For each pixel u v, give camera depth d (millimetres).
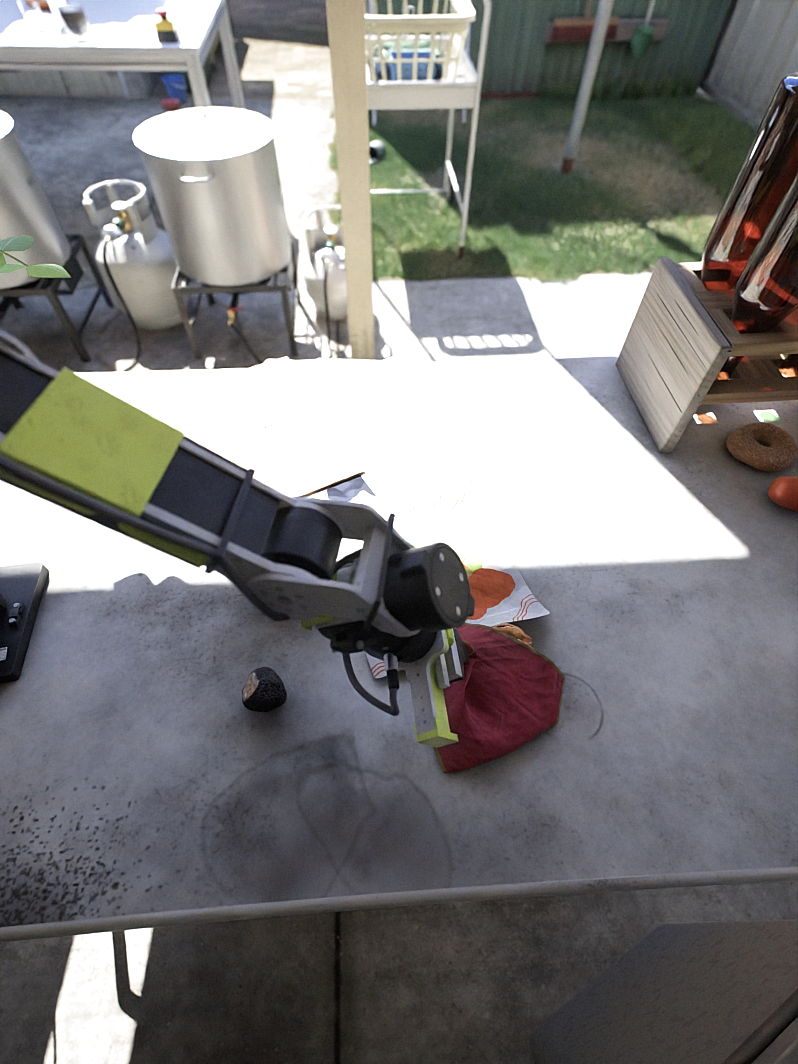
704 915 1083
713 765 531
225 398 845
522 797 512
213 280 1891
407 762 529
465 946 1049
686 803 510
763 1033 523
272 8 5592
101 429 317
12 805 507
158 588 645
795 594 646
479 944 1051
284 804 507
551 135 3571
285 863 479
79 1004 1000
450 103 2125
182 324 2287
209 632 611
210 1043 969
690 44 3859
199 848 486
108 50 1947
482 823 498
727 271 758
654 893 1103
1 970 1029
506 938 1057
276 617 373
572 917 1078
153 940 1053
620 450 788
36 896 465
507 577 656
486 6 1894
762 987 612
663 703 566
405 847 486
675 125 3563
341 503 380
